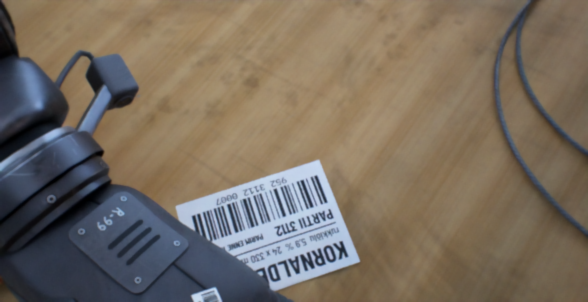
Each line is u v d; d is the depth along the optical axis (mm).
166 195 438
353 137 453
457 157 441
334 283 401
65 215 281
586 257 403
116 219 284
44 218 273
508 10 502
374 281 401
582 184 427
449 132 451
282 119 464
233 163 448
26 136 279
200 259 286
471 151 443
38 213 270
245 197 433
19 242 274
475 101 463
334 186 435
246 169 445
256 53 495
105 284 269
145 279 271
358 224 420
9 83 286
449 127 453
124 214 287
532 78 470
